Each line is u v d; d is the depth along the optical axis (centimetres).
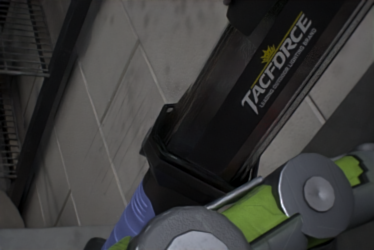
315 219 9.7
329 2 19.8
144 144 26.5
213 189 25.9
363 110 40.6
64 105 113.2
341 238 41.8
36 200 129.5
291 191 9.8
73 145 107.1
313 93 50.3
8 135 133.8
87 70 102.3
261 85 22.7
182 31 72.0
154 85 78.2
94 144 97.3
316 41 20.9
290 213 9.6
